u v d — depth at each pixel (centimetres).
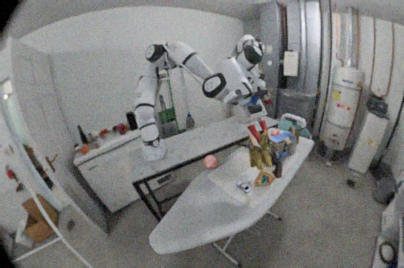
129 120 126.5
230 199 56.4
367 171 157.0
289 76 199.0
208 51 222.2
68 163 87.3
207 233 43.0
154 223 124.3
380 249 53.8
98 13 82.9
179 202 55.3
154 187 163.2
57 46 63.6
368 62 125.9
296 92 187.4
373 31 95.5
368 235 78.1
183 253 98.3
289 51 171.9
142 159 86.1
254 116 49.2
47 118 62.8
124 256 84.7
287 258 87.9
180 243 39.1
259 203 53.3
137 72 156.2
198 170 201.3
